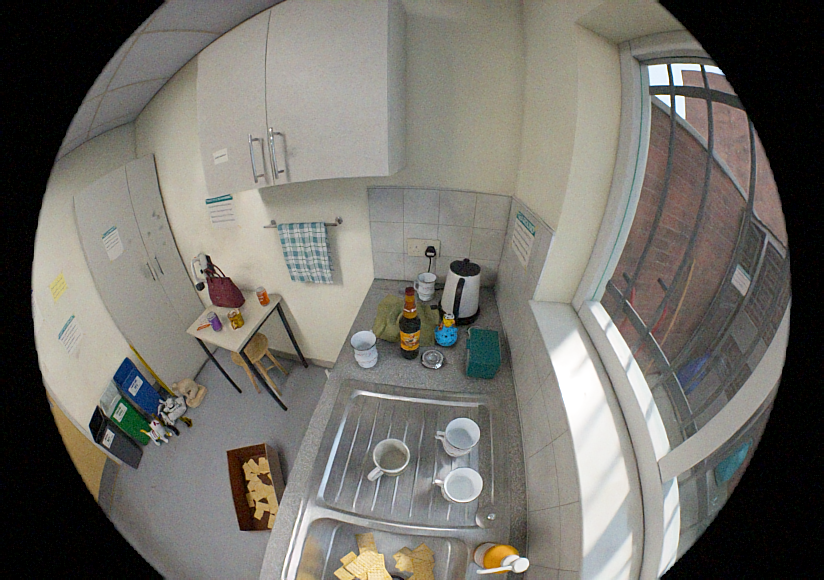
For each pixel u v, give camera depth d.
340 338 1.520
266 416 1.341
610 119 0.304
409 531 0.332
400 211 0.958
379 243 1.060
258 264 1.244
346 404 0.619
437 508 0.385
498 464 0.464
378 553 0.356
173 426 0.980
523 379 0.614
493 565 0.186
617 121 0.300
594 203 0.437
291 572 0.189
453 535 0.319
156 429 0.791
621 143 0.318
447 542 0.386
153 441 0.802
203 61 0.310
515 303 0.777
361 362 0.710
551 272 0.570
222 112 0.472
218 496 0.732
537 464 0.399
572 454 0.290
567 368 0.424
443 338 0.787
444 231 0.985
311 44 0.361
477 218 0.928
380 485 0.435
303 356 1.684
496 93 0.622
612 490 0.187
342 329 1.461
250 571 0.351
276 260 1.207
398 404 0.632
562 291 0.598
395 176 0.878
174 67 0.359
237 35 0.280
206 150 0.556
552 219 0.523
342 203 0.972
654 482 0.137
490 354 0.675
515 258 0.808
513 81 0.577
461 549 0.312
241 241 1.159
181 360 1.305
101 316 0.643
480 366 0.664
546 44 0.328
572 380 0.397
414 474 0.461
